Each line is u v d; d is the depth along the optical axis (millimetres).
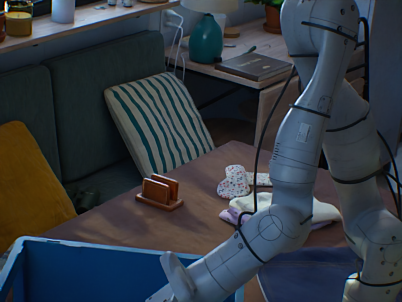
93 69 3289
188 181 2639
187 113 3471
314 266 2251
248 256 1503
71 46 3303
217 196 2569
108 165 3419
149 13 3619
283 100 3600
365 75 4102
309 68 1573
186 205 2504
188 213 2463
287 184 1498
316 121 1498
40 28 3027
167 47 3767
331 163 1647
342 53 1500
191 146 3420
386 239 1691
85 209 3053
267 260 1497
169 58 3650
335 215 2466
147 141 3307
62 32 3022
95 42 3404
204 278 1527
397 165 4926
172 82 3504
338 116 1589
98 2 3371
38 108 3088
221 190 2581
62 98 3183
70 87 3207
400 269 1732
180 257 1775
